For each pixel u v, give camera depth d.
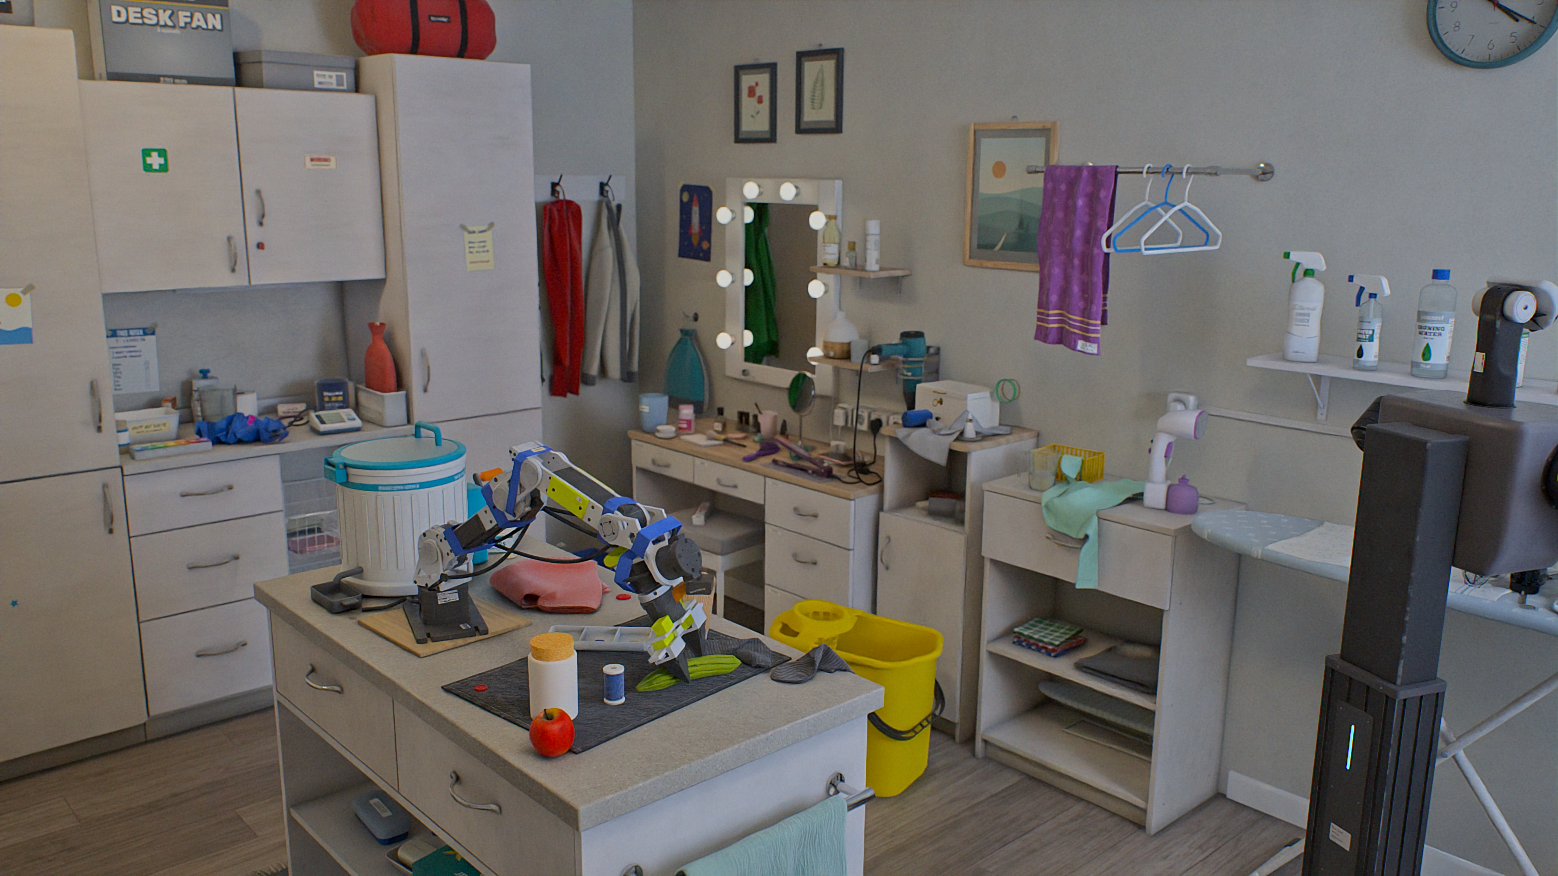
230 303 4.205
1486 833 3.025
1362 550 2.117
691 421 4.692
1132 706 3.675
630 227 5.276
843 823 1.944
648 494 4.850
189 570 3.755
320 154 3.953
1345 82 3.028
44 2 3.703
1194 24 3.297
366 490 2.396
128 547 3.625
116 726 3.686
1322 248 3.126
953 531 3.731
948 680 3.814
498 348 4.347
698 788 1.827
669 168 5.065
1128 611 3.693
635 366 5.246
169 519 3.690
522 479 2.076
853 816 2.086
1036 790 3.560
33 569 3.465
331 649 2.250
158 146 3.629
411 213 4.045
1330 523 3.030
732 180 4.727
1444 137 2.879
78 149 3.367
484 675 2.070
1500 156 2.798
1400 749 2.079
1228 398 3.372
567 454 5.252
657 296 5.248
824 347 4.262
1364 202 3.034
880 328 4.306
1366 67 2.987
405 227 4.039
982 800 3.500
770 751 1.890
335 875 2.727
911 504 4.017
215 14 3.815
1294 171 3.152
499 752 1.809
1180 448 3.502
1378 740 2.093
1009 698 3.804
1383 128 2.977
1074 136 3.619
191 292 3.819
